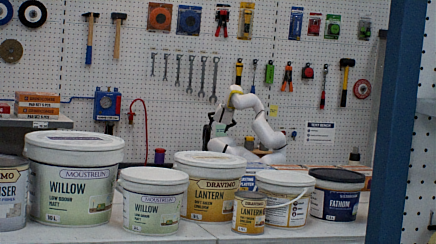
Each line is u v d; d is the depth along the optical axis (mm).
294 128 5065
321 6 5016
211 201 2603
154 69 4682
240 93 4413
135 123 4686
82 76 4535
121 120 4653
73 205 2424
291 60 4993
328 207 2763
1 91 4385
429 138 1277
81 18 4487
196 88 4792
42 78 4456
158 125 4739
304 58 5024
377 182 1264
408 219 1284
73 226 2437
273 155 4326
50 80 4473
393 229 1262
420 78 1255
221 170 2578
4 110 4030
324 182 2748
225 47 4822
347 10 5086
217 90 4843
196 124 4824
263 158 4296
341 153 5217
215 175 2577
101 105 4532
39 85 4455
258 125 4315
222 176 2583
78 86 4534
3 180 2311
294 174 2736
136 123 4688
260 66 4923
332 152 5192
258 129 4313
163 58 4692
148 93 4689
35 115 4105
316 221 2782
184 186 2439
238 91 4402
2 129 4416
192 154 2719
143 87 4673
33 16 4360
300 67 5022
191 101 4792
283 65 4978
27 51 4406
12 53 4360
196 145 4844
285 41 4960
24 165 2356
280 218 2621
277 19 4918
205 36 4767
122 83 4624
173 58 4714
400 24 1221
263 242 2511
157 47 4669
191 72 4727
